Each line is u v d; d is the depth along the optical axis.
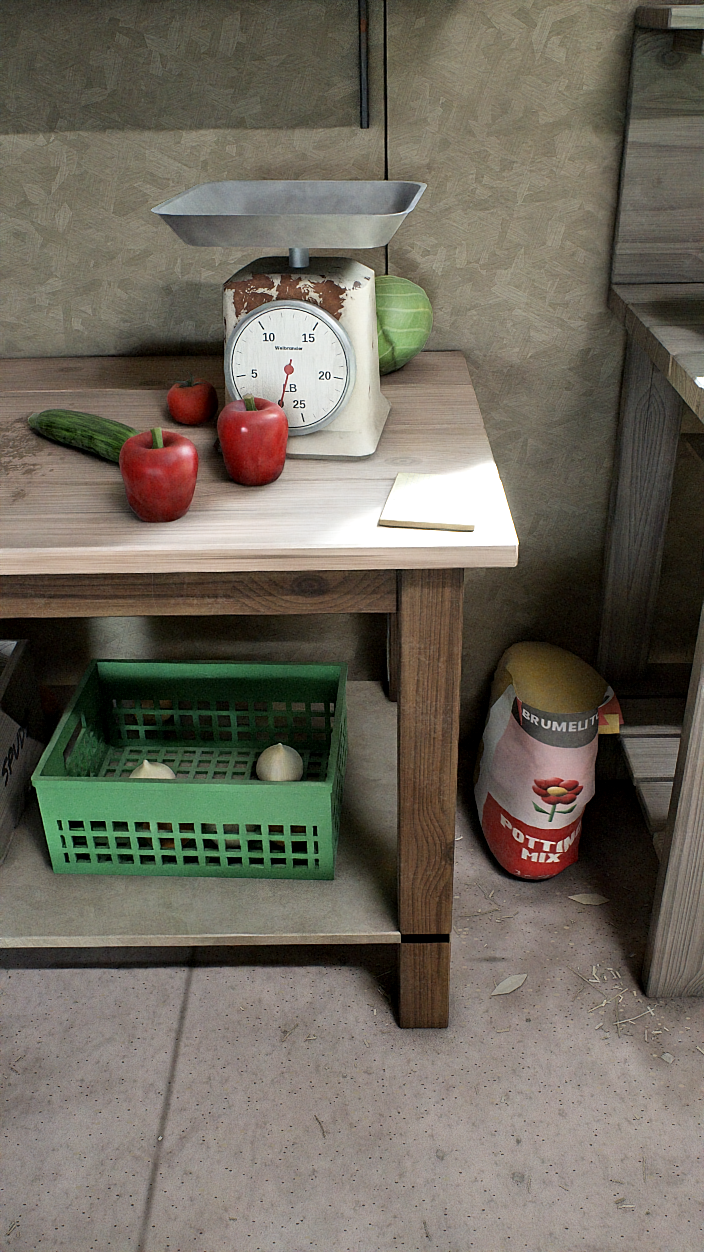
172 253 1.607
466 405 1.439
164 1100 1.406
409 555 1.078
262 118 1.514
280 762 1.625
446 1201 1.281
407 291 1.487
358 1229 1.254
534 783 1.635
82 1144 1.354
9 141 1.529
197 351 1.682
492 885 1.740
